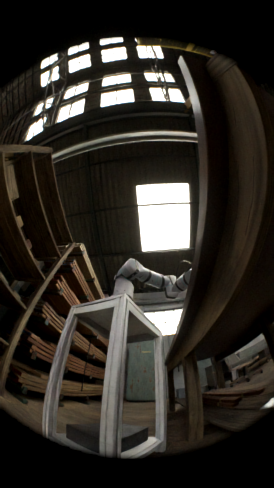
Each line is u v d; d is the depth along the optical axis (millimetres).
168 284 1019
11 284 933
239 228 203
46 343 849
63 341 380
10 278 987
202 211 269
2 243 794
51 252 1269
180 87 3235
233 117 106
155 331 591
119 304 450
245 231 185
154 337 617
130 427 151
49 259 1262
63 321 1151
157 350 553
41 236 1162
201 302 416
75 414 351
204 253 304
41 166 1050
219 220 257
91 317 579
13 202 935
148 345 2573
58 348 355
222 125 143
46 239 1182
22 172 784
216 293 307
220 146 171
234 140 140
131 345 2607
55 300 1341
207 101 115
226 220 247
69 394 665
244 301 443
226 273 260
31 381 381
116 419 107
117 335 335
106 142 1560
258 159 107
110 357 277
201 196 260
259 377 612
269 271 348
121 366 262
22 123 3798
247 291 402
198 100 120
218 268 300
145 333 665
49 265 1536
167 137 1505
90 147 1589
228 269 252
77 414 365
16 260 897
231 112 101
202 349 857
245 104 58
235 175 179
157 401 297
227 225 245
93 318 583
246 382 767
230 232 236
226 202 234
